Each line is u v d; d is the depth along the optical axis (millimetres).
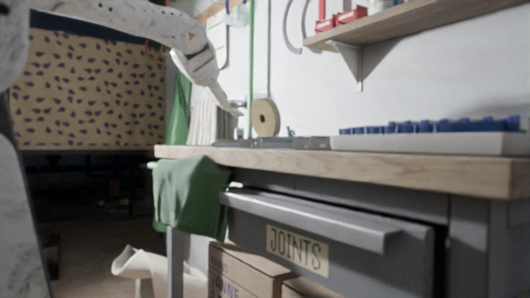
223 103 1014
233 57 1729
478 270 357
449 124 408
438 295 442
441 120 450
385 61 1007
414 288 396
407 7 778
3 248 380
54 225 2578
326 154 491
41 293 411
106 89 2699
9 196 383
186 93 2149
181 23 811
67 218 3719
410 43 941
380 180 418
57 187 6198
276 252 612
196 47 868
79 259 2434
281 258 601
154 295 1604
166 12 796
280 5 1411
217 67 961
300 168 538
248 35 1612
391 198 441
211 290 1073
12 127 393
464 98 828
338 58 1157
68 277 2112
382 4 876
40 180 6348
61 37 2526
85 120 2632
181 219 729
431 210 398
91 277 2114
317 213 496
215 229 725
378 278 436
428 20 834
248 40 1613
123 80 2755
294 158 549
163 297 1564
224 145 814
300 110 1319
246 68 1630
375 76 1036
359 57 1078
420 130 437
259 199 613
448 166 350
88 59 2623
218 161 762
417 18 822
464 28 826
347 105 1128
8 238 383
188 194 741
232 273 963
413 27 885
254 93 1577
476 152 371
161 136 2932
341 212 486
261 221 650
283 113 1405
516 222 382
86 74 2621
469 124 396
